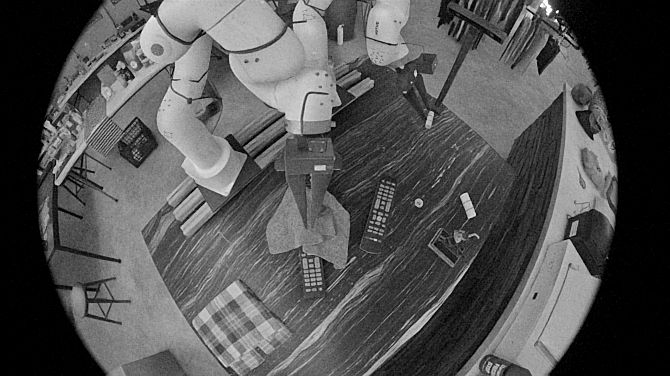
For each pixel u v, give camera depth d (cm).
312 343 44.3
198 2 14.2
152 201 151.8
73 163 90.5
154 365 81.0
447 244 47.6
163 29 15.7
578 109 72.0
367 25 41.3
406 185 58.8
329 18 192.7
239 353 41.1
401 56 49.0
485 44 236.9
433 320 79.9
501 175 59.2
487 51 228.2
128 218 146.0
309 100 31.5
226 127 175.7
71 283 115.0
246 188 59.7
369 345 43.6
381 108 69.1
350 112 68.6
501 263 66.5
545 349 25.3
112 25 161.6
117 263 129.6
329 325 46.0
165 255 52.3
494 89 193.7
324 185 41.2
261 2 18.4
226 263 52.0
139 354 99.4
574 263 33.6
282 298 48.8
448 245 47.6
